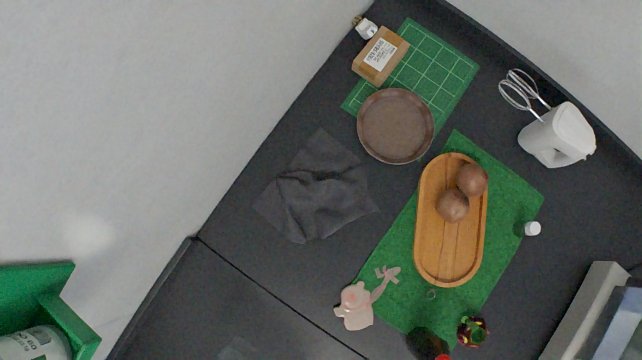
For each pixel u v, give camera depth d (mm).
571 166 922
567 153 775
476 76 953
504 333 862
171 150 531
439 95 941
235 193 905
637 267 877
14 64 214
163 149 508
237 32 487
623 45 641
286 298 872
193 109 516
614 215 904
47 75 250
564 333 805
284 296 873
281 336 860
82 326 395
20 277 331
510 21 834
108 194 442
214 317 864
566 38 749
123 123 388
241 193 905
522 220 897
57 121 290
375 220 899
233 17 453
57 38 238
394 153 914
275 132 926
